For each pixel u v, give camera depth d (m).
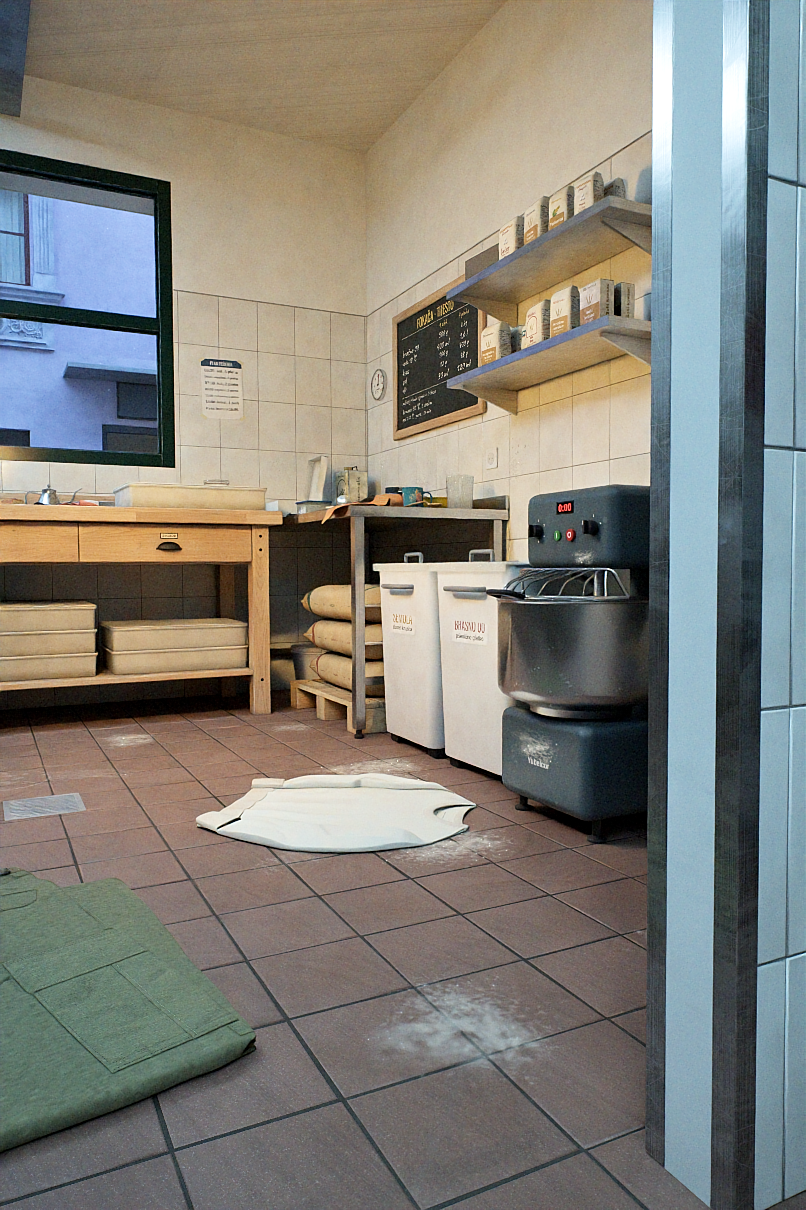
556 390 3.148
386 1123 0.987
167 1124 0.988
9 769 2.747
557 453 3.152
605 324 2.470
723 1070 0.831
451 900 1.647
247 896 1.671
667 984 0.898
